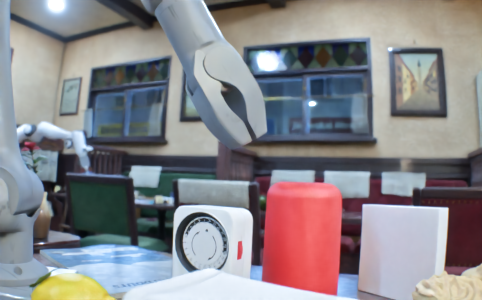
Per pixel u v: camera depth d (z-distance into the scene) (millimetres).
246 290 221
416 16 2884
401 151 2839
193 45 441
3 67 393
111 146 3958
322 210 422
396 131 2871
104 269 525
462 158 2621
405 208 451
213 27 452
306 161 3112
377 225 487
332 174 2942
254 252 1785
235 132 439
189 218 383
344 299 209
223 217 357
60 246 745
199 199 1877
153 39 3909
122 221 1976
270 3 3298
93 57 4243
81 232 3176
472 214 1291
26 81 3949
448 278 343
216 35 450
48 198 4217
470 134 2629
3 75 392
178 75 3722
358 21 3082
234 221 354
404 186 2688
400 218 455
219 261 362
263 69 3441
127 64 4010
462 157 2639
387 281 459
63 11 3689
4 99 390
